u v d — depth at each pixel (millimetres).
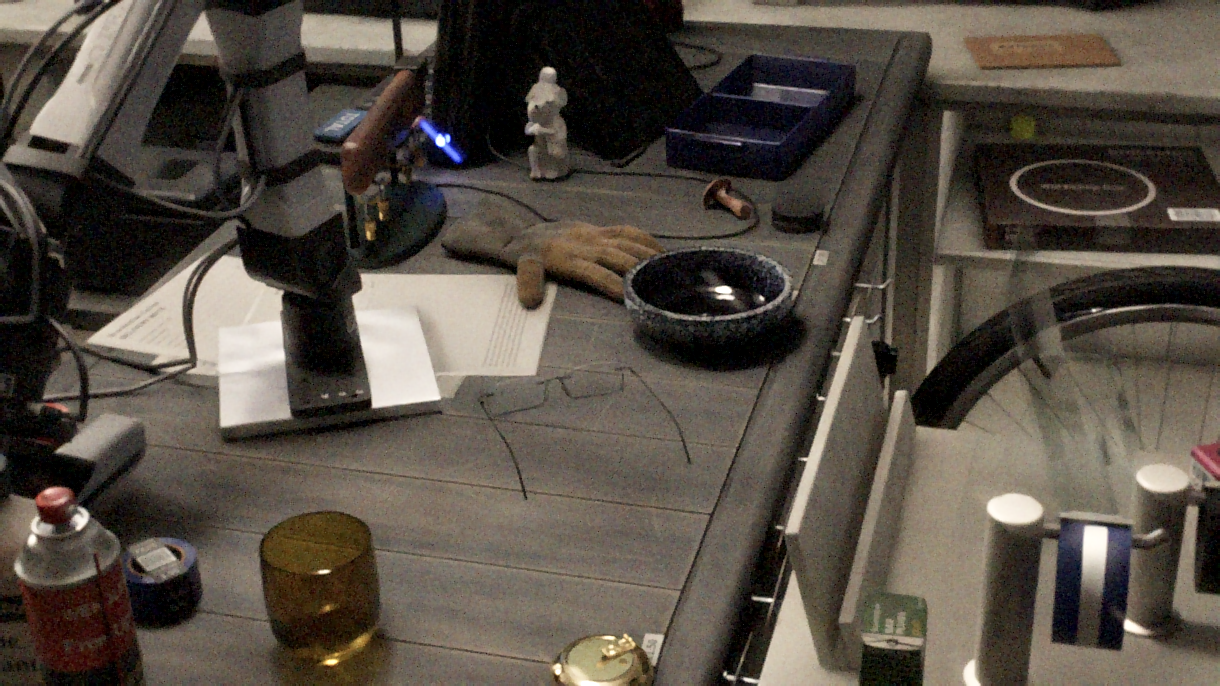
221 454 1429
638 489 1360
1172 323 3089
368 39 2639
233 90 1352
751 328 1521
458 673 1163
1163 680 796
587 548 1290
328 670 1170
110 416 1375
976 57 2453
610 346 1578
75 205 1200
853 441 906
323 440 1443
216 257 1470
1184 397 3004
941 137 2459
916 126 2465
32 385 1209
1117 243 2518
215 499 1367
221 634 1210
